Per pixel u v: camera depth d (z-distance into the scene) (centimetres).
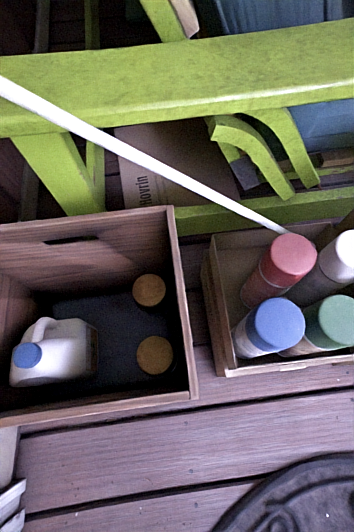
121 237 45.0
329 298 32.8
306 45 30.3
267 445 58.9
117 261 53.5
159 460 58.3
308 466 56.4
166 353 48.6
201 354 66.2
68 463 58.5
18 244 42.8
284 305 32.6
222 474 57.1
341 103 44.0
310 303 49.1
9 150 71.8
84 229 41.2
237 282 55.1
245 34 31.4
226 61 29.7
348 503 54.7
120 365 61.1
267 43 30.7
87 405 30.0
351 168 59.2
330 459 56.8
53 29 116.9
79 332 51.0
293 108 42.6
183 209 61.2
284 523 53.3
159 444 59.4
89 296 71.1
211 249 53.6
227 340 46.4
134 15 114.9
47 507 55.9
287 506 54.2
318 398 62.1
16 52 84.2
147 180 85.3
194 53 30.4
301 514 54.3
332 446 58.6
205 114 29.3
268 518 53.6
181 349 65.6
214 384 63.6
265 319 32.0
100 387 59.3
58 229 40.3
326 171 59.0
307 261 34.7
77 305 65.6
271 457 58.1
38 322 47.0
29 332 51.4
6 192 68.5
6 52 78.6
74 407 29.9
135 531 54.2
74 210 52.4
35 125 28.0
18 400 52.0
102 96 28.1
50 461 58.7
